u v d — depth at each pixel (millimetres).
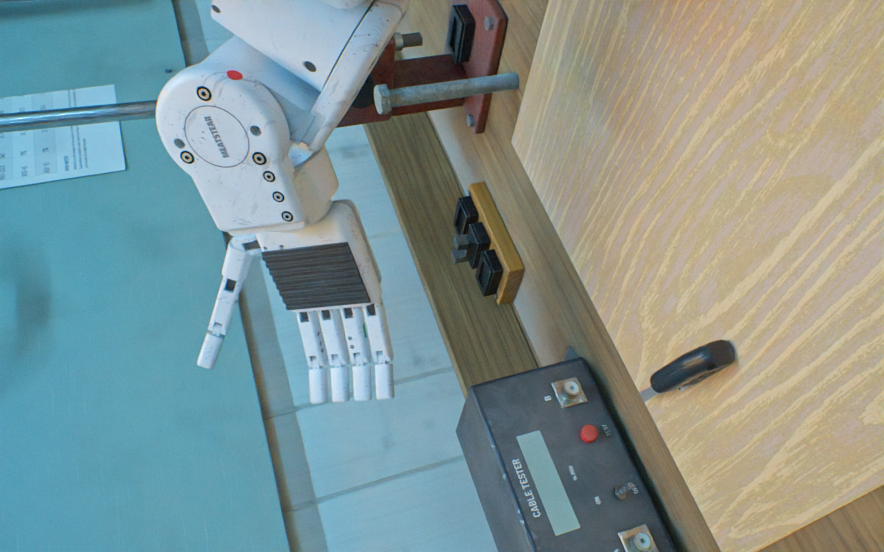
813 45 359
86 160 882
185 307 790
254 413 733
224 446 711
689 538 574
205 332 776
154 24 1035
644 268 549
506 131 750
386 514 715
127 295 790
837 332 383
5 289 776
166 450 702
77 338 755
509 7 683
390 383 588
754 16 392
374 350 589
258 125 438
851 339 375
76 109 626
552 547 566
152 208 858
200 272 817
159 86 969
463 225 836
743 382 466
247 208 477
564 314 708
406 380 801
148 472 688
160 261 819
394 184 923
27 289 779
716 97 434
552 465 603
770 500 465
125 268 808
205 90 430
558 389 641
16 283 781
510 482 591
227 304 591
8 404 708
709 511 535
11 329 751
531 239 746
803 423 422
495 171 803
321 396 603
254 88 431
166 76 981
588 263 633
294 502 711
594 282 630
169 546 654
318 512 708
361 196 936
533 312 783
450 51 779
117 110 636
